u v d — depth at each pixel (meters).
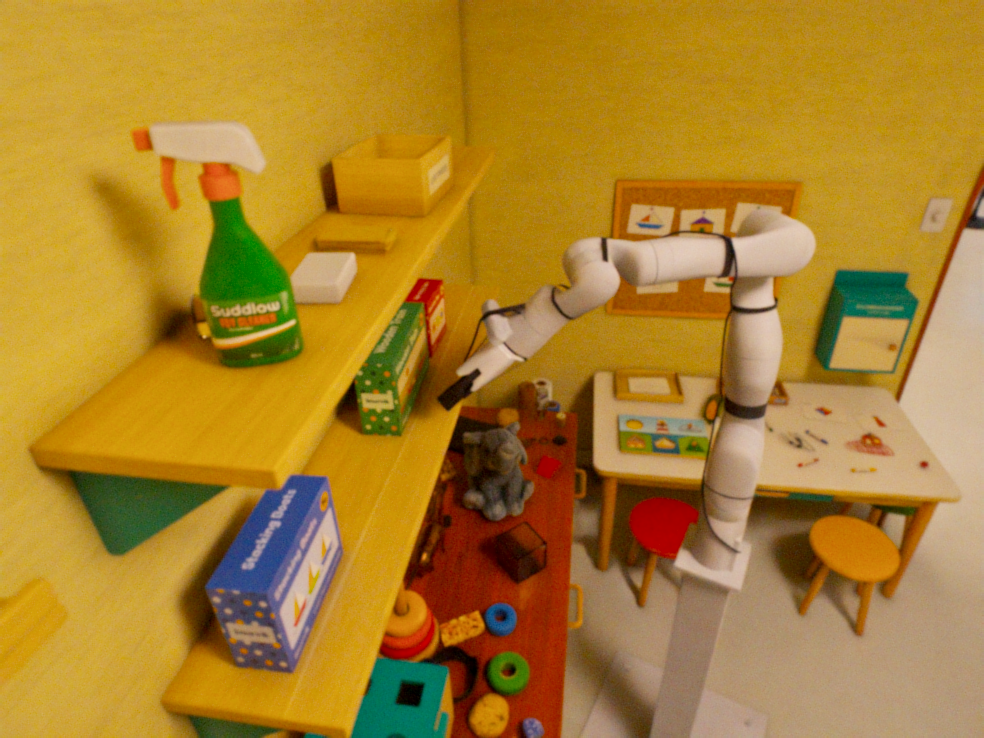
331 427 1.106
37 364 0.502
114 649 0.606
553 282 2.386
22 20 0.484
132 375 0.589
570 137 2.108
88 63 0.538
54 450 0.493
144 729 0.658
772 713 1.830
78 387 0.546
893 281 2.177
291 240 0.912
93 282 0.557
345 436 1.082
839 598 2.172
